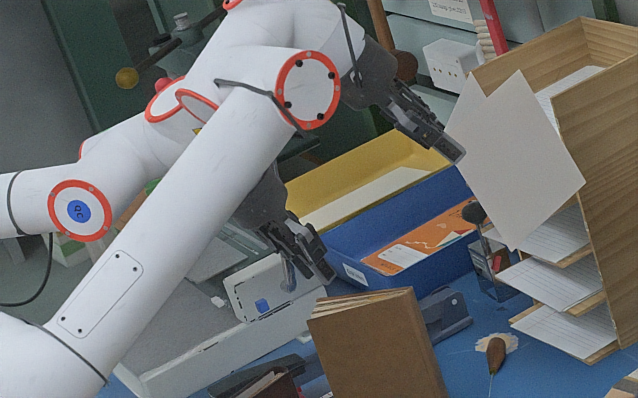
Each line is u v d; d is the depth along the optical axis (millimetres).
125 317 1523
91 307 1517
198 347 2432
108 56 5297
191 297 2605
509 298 2387
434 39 2748
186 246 1554
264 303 2435
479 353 2271
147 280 1533
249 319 2446
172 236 1546
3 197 1876
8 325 1559
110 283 1525
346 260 2553
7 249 5487
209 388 2227
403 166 2976
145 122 1904
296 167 3294
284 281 2453
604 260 2111
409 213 2716
